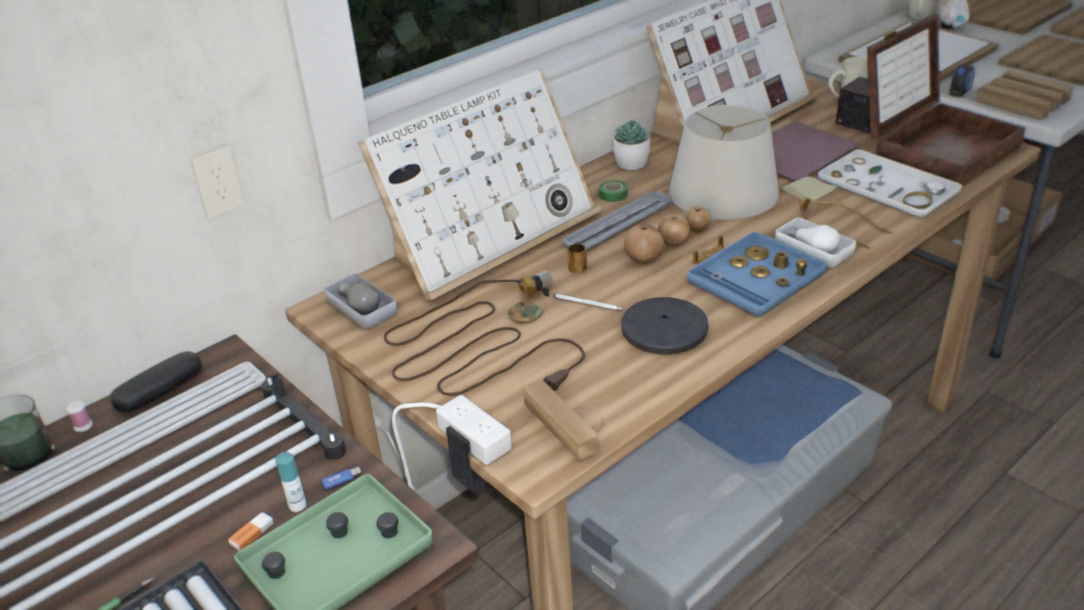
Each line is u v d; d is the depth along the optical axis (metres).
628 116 2.318
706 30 2.252
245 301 1.805
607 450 1.489
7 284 1.502
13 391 1.577
